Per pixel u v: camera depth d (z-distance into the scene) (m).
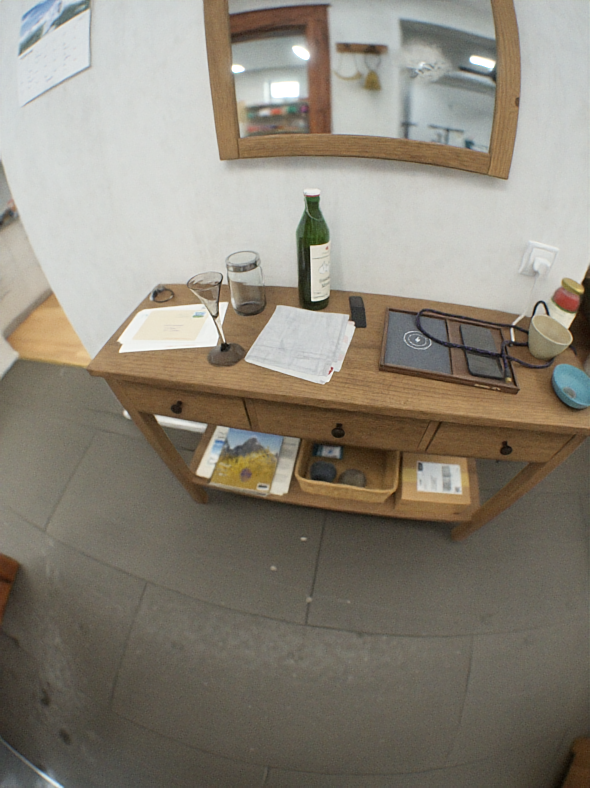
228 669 0.778
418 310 0.690
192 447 1.394
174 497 1.227
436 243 0.626
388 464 1.037
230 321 0.686
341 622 0.888
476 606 0.864
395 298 0.725
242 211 0.659
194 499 1.185
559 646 0.656
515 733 0.424
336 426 0.597
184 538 1.108
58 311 2.342
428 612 0.880
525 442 0.536
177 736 0.564
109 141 0.541
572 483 1.126
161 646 0.818
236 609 0.928
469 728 0.523
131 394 0.678
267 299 0.739
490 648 0.742
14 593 0.850
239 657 0.810
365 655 0.801
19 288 2.158
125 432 1.458
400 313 0.665
